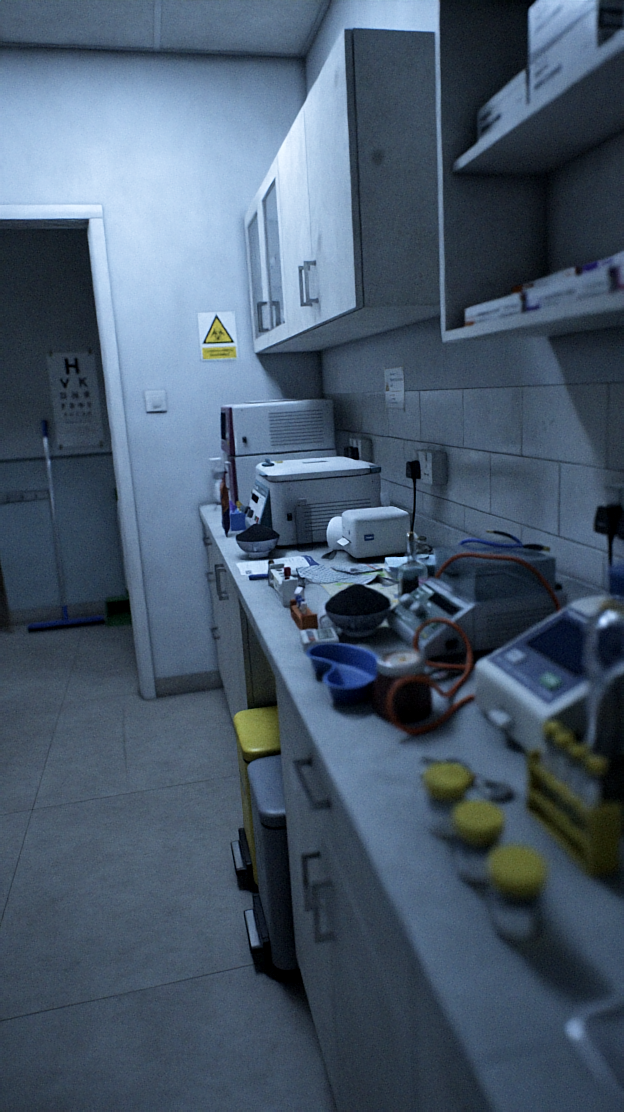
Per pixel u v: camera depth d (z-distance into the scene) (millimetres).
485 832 657
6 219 2821
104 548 4623
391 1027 823
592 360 1274
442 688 1118
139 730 3008
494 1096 474
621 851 711
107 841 2256
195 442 3156
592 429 1295
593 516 1320
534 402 1480
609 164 1155
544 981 563
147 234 2953
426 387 2040
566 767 724
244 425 2725
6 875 2118
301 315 2146
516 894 588
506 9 1256
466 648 1186
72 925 1899
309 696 1117
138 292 2988
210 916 1903
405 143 1560
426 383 2037
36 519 4495
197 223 2989
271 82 2950
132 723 3077
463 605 1234
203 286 3041
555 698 863
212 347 3093
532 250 1350
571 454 1368
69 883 2067
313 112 1783
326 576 1811
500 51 1268
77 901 1990
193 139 2925
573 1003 541
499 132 1115
